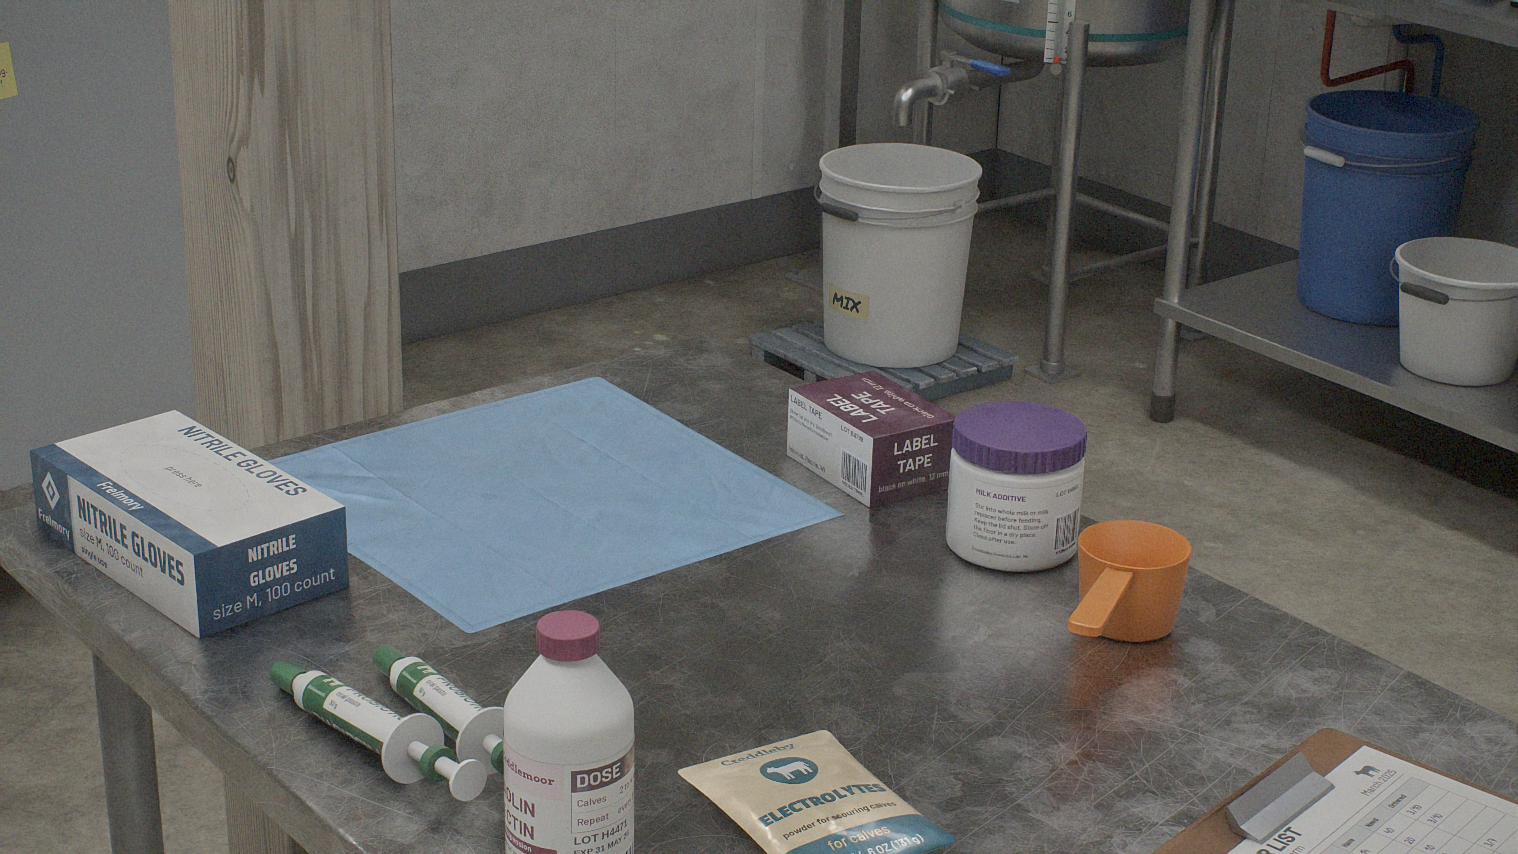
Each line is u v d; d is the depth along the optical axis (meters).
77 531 1.722
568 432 1.972
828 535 1.803
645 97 4.849
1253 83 4.891
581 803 1.282
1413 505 4.081
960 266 4.455
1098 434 4.338
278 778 1.457
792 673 1.599
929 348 4.475
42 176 3.269
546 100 4.695
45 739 3.228
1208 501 4.074
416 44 4.464
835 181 4.385
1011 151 5.511
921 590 1.720
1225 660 1.632
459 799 1.408
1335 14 4.271
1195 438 4.333
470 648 1.619
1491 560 3.884
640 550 1.767
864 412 1.875
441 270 4.667
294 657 1.600
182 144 2.028
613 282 4.952
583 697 1.271
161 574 1.637
